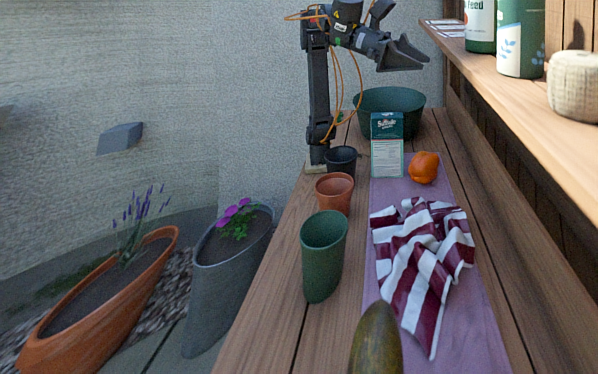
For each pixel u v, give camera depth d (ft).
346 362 1.684
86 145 5.774
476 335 1.748
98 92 5.725
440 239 2.024
